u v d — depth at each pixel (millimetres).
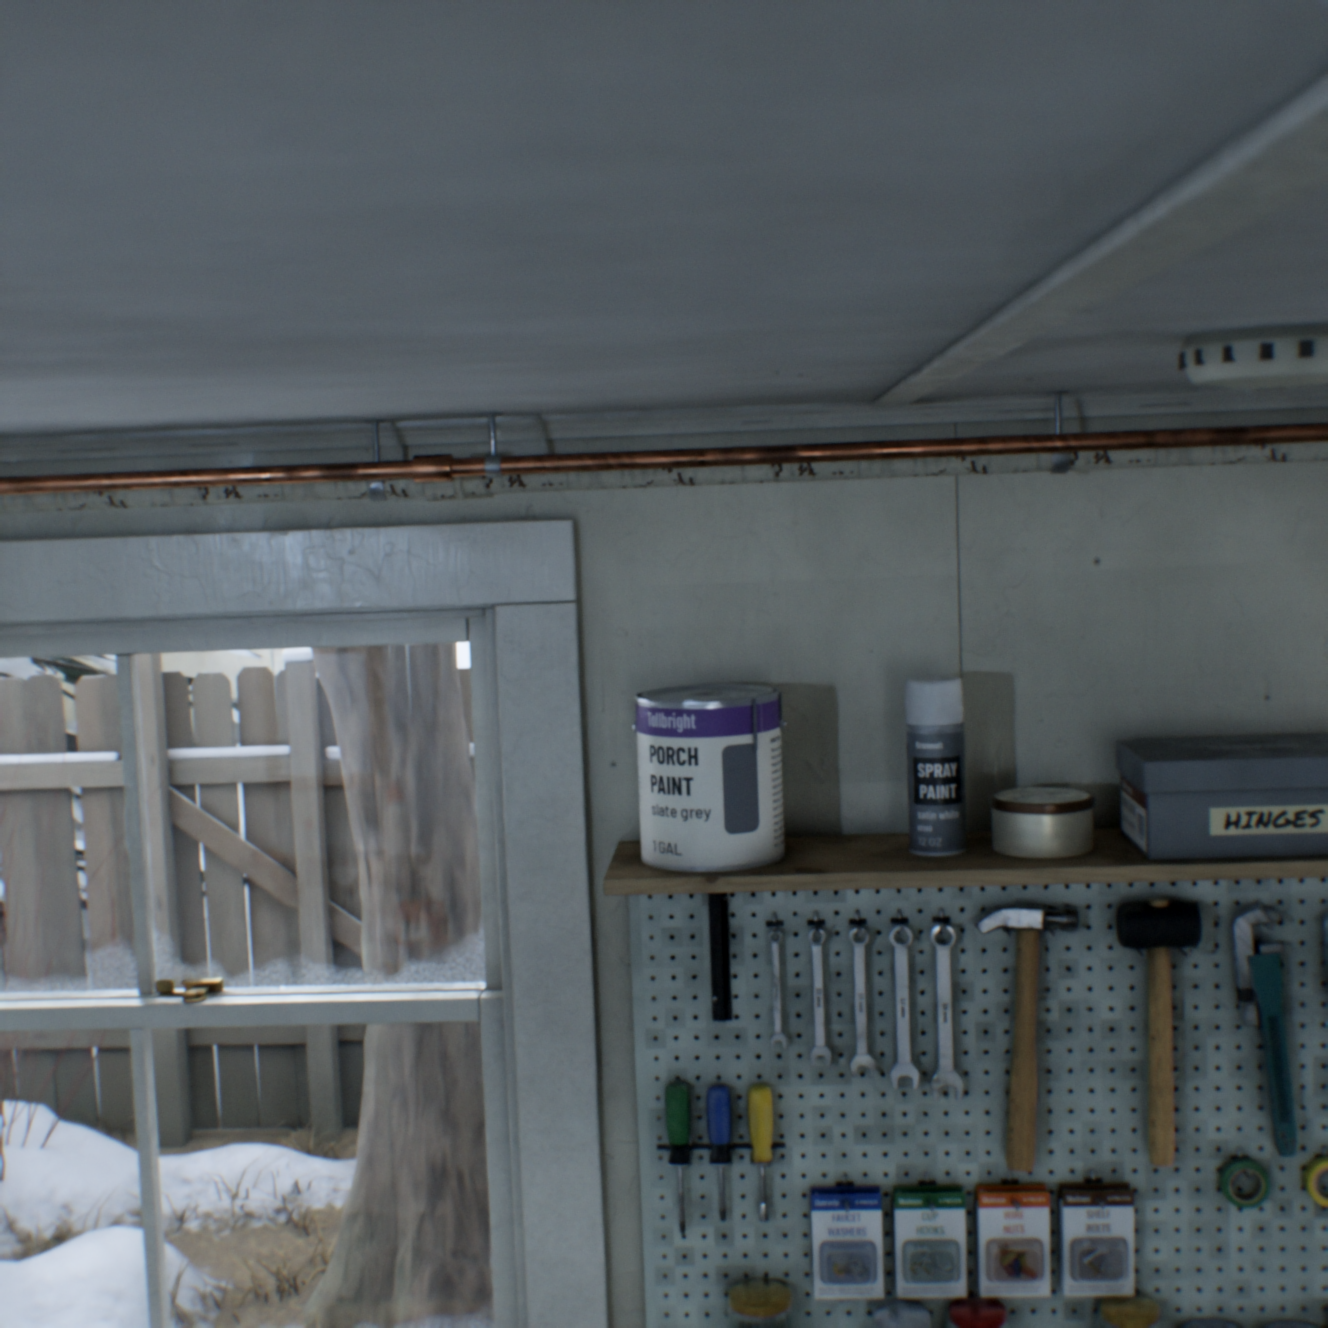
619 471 2091
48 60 352
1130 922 2111
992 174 532
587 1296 2260
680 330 1035
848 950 2194
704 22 343
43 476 2072
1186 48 380
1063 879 1958
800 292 849
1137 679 2163
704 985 2209
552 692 2188
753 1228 2235
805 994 2202
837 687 2186
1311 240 725
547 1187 2249
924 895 2181
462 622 2284
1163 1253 2207
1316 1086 2175
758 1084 2204
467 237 621
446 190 522
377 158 468
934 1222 2186
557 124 434
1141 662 2161
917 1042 2199
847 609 2176
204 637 2306
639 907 2204
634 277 761
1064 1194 2171
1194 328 1177
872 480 2159
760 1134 2188
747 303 892
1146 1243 2207
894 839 2142
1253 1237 2198
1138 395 2105
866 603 2174
